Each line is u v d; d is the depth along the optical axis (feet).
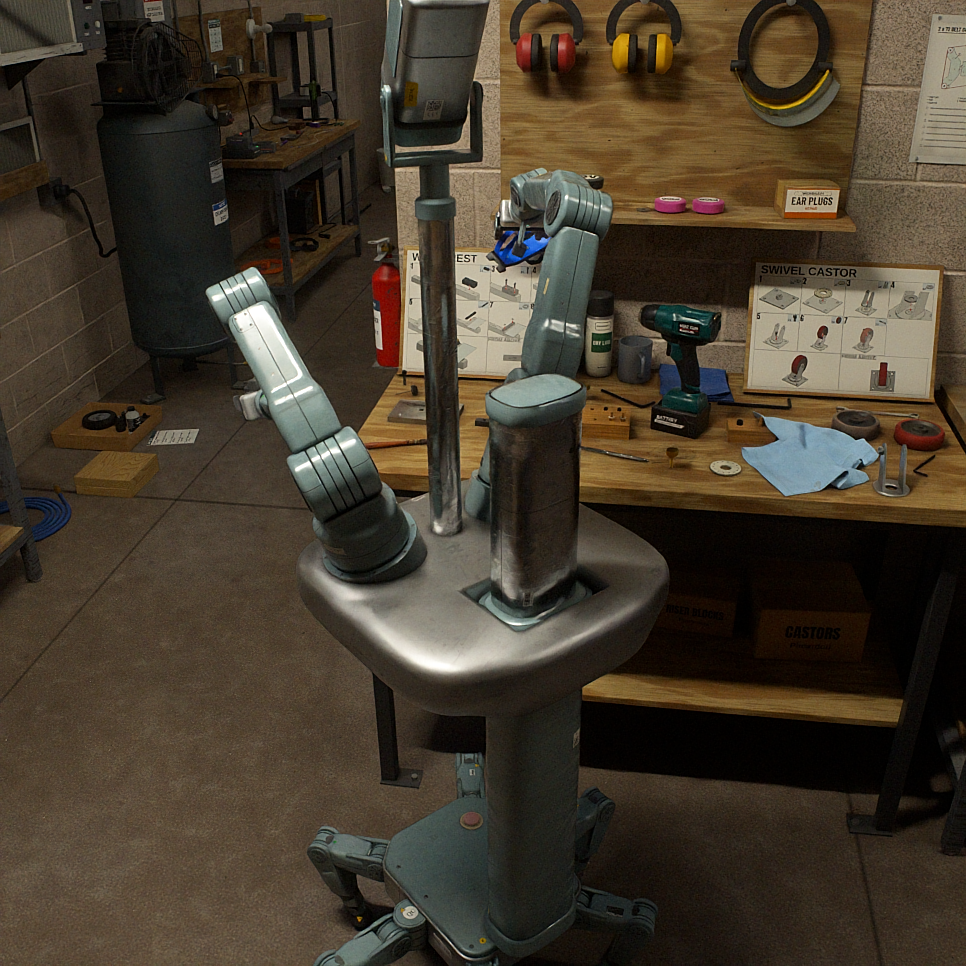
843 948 6.725
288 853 7.547
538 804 5.253
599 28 7.138
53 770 8.330
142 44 12.724
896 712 7.406
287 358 4.813
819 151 7.282
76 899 7.157
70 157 14.133
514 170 7.710
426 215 4.499
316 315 18.852
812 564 8.326
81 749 8.557
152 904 7.124
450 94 4.260
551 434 4.336
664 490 6.416
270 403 4.720
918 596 8.601
